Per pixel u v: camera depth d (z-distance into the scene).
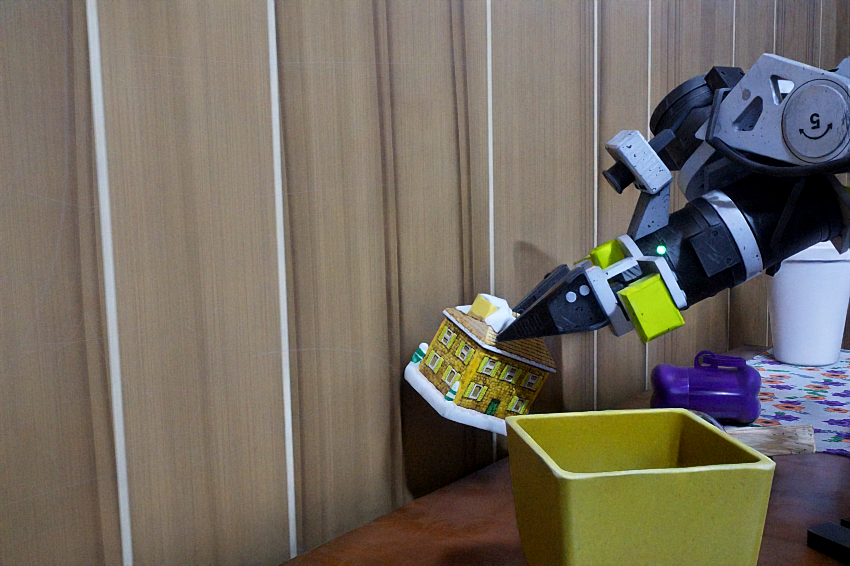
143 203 0.441
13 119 0.389
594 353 0.803
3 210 0.388
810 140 0.498
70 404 0.418
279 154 0.506
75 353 0.418
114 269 0.431
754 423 0.738
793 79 0.505
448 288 0.633
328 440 0.550
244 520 0.503
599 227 0.796
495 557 0.505
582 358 0.787
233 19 0.476
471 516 0.563
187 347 0.466
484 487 0.612
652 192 0.553
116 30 0.424
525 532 0.424
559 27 0.725
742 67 1.033
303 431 0.534
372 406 0.579
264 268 0.503
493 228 0.671
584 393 0.793
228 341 0.486
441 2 0.608
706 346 1.000
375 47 0.561
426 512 0.571
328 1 0.528
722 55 0.986
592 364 0.801
